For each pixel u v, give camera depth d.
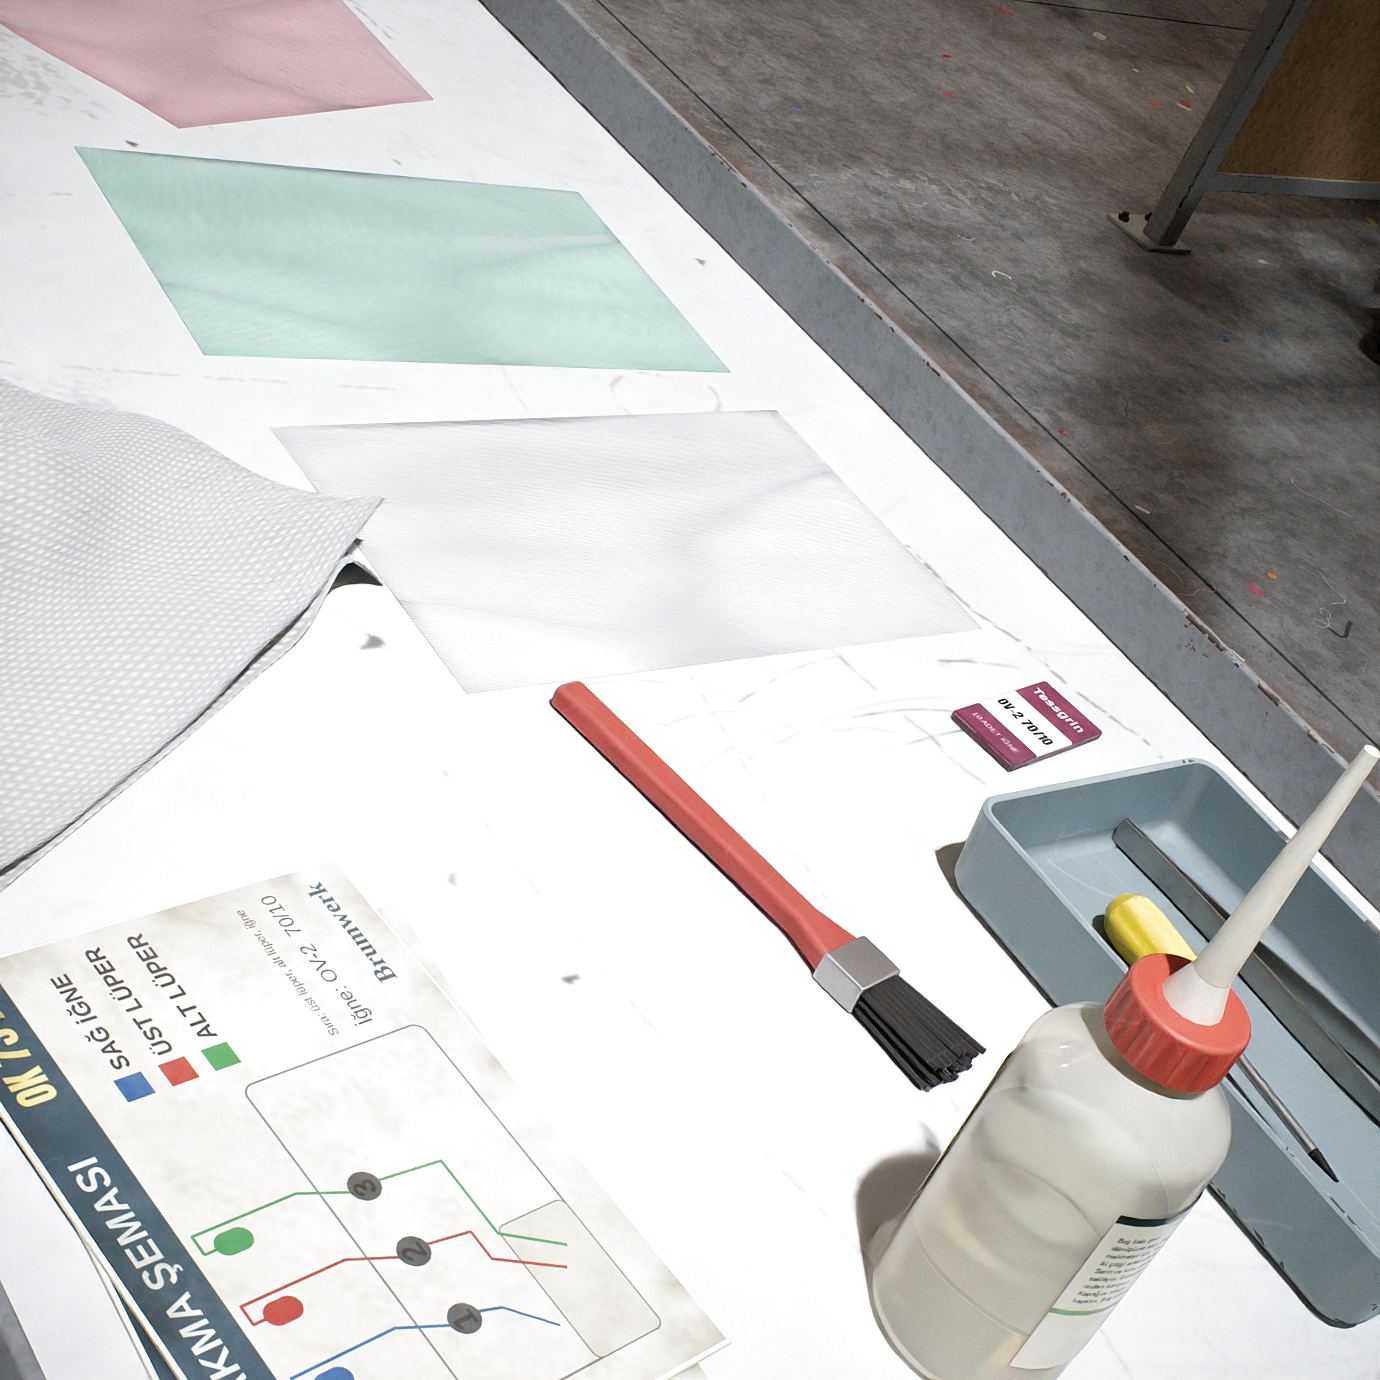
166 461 0.616
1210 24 4.555
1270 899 0.419
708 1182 0.499
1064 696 0.716
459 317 0.759
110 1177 0.439
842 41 3.642
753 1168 0.507
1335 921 0.634
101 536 0.579
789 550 0.721
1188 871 0.659
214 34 0.859
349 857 0.536
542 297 0.792
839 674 0.677
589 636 0.643
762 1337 0.471
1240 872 0.656
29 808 0.506
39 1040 0.458
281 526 0.611
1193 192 3.391
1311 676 2.551
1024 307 3.071
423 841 0.550
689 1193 0.494
